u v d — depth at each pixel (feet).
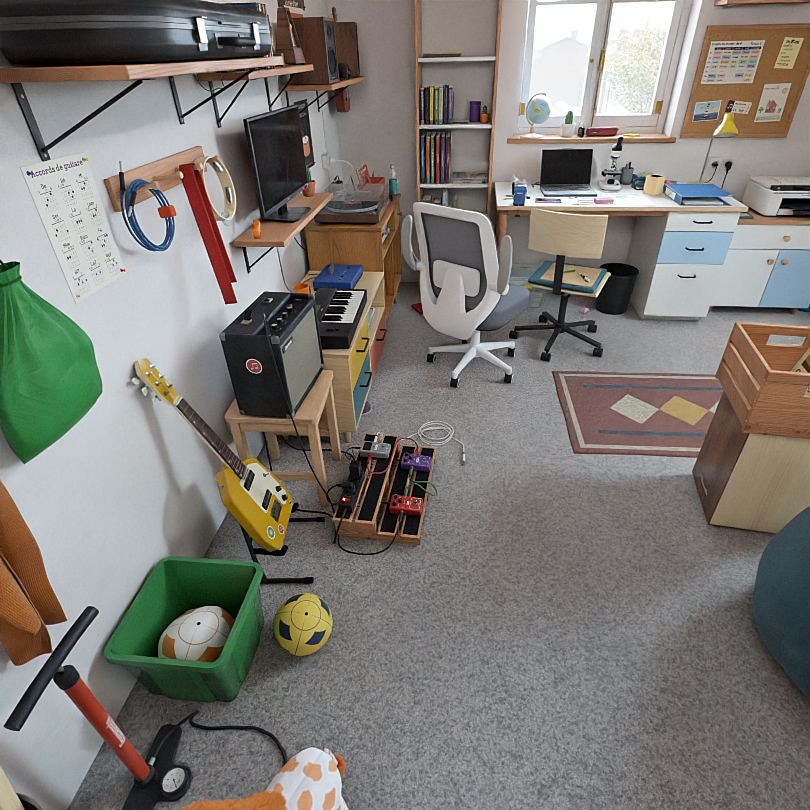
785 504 5.990
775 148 10.778
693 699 4.744
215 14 3.758
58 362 3.486
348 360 6.897
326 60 7.625
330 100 9.827
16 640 3.391
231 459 5.395
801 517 4.866
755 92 10.235
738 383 5.713
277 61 5.118
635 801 4.117
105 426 4.401
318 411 6.073
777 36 9.708
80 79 2.991
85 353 3.742
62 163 3.814
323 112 10.272
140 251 4.766
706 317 11.246
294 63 7.251
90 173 4.097
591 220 8.218
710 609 5.489
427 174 10.920
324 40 7.486
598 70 10.735
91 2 2.866
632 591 5.687
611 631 5.307
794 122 10.485
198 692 4.651
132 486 4.798
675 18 10.174
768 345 6.002
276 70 6.195
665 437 7.848
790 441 5.526
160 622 5.078
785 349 5.987
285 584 5.852
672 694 4.784
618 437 7.871
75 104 3.919
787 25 9.590
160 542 5.288
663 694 4.786
